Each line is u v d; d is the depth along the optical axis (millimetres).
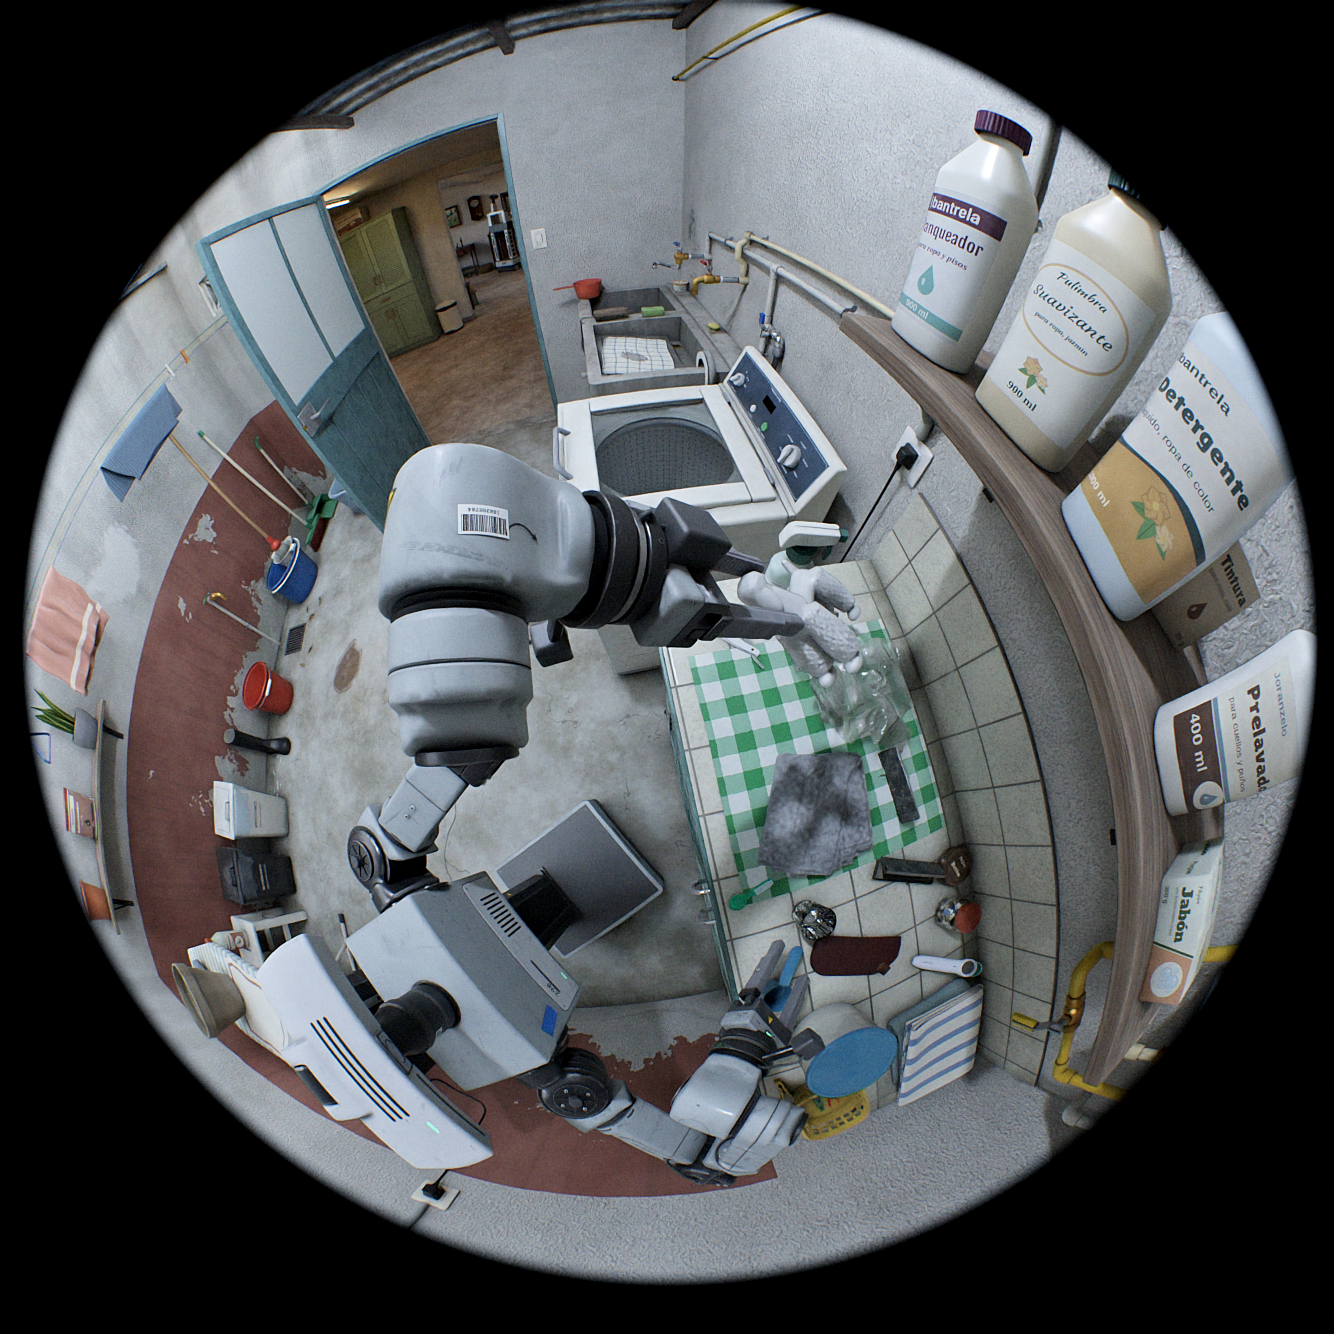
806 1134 239
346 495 1773
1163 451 59
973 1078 226
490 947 342
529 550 136
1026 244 81
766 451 840
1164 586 82
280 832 1123
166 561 698
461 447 119
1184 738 67
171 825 511
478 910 386
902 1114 229
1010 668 427
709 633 215
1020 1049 192
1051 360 114
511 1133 299
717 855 538
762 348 932
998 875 419
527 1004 296
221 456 998
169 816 517
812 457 710
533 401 2375
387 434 1541
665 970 1102
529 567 134
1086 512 128
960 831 530
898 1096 257
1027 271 169
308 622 1667
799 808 535
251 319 418
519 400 2392
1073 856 277
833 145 260
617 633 1154
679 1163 160
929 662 618
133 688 462
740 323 1047
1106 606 127
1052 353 110
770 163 444
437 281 2662
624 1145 304
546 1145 278
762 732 615
